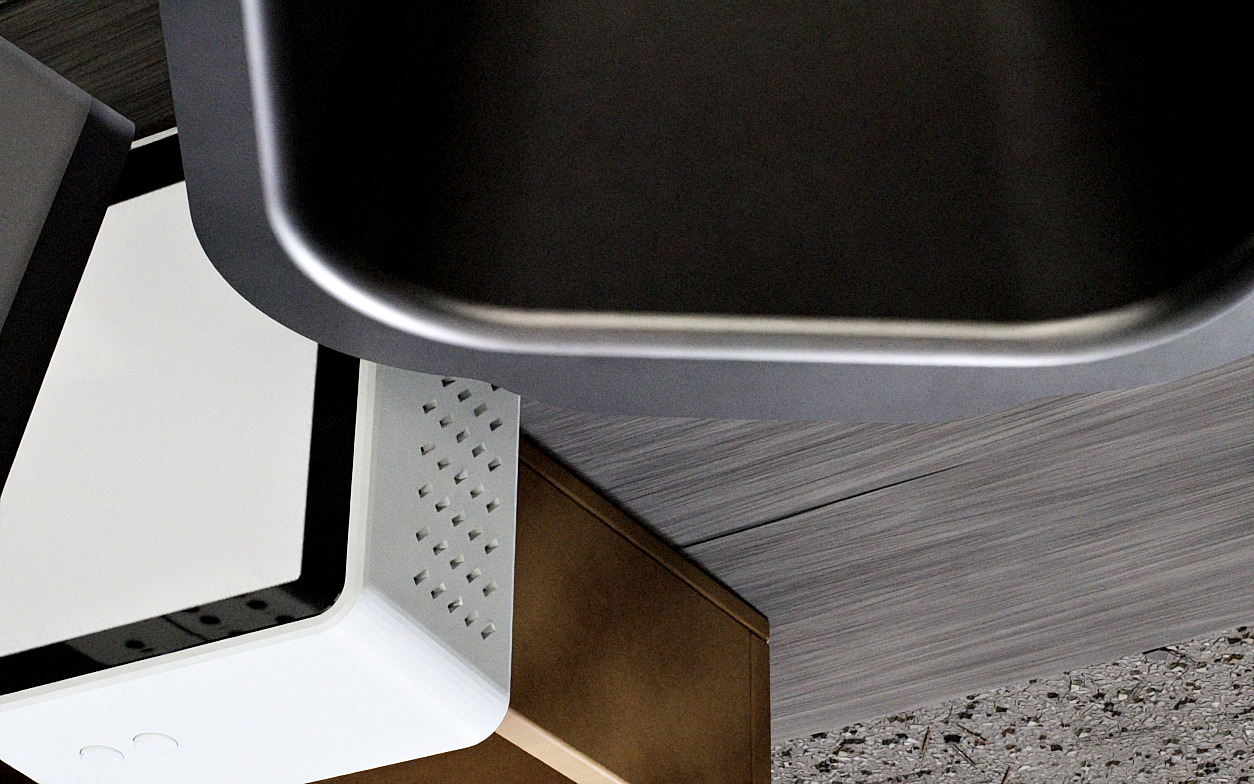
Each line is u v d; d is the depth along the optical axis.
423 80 0.365
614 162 0.369
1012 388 0.368
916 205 0.367
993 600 0.559
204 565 0.391
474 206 0.364
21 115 0.090
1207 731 2.309
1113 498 0.527
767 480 0.523
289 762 0.408
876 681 0.587
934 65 0.374
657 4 0.376
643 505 0.531
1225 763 2.358
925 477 0.522
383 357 0.364
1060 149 0.369
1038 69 0.373
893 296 0.363
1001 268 0.365
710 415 0.374
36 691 0.395
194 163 0.332
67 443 0.415
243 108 0.323
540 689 0.493
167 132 0.436
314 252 0.347
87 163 0.090
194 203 0.338
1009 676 0.585
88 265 0.431
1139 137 0.363
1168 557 0.544
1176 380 0.494
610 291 0.362
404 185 0.360
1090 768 2.367
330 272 0.350
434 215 0.361
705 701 0.537
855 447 0.514
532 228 0.365
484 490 0.412
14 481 0.417
